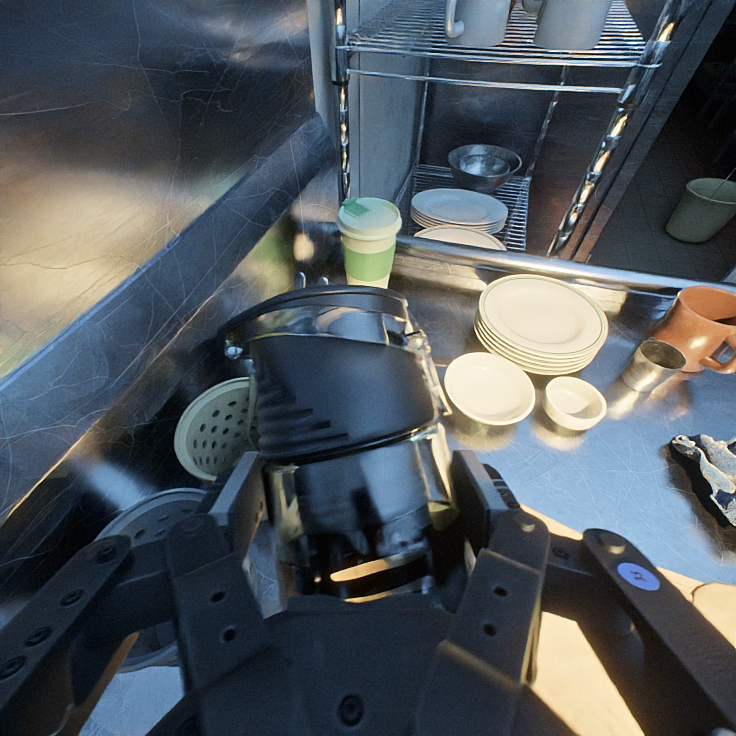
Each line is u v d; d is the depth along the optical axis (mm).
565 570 98
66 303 291
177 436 363
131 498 360
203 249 399
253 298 484
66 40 259
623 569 91
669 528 449
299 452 116
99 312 311
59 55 257
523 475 483
